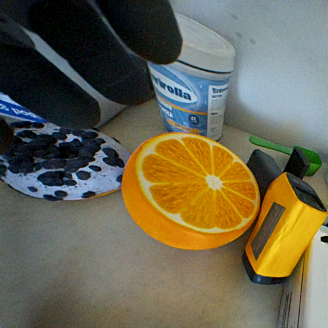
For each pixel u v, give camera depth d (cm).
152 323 11.7
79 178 12.8
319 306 11.3
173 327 12.0
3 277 10.3
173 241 10.7
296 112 30.0
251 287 15.7
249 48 23.1
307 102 28.8
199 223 10.9
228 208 13.0
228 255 16.6
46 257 11.5
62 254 11.9
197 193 11.6
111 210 14.7
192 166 12.2
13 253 11.0
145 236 14.6
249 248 14.7
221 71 17.0
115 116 20.9
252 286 15.8
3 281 10.2
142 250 13.9
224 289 14.7
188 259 15.0
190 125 20.2
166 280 13.4
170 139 11.8
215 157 14.2
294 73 25.5
